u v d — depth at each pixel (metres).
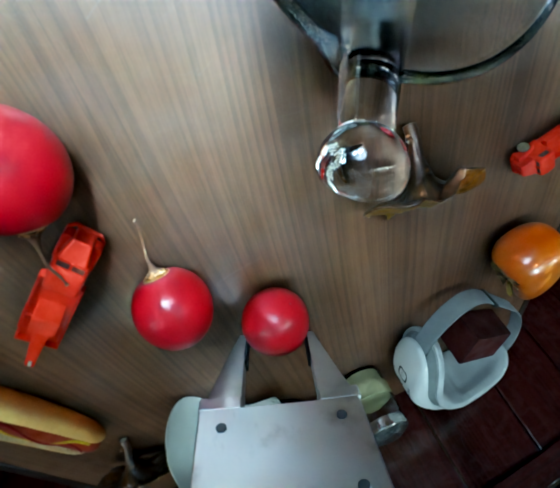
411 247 0.266
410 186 0.182
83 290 0.117
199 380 0.243
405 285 0.302
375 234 0.234
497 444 0.465
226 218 0.159
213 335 0.218
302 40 0.109
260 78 0.114
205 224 0.154
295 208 0.181
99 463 0.236
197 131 0.116
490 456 0.452
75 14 0.057
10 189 0.057
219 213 0.155
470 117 0.190
